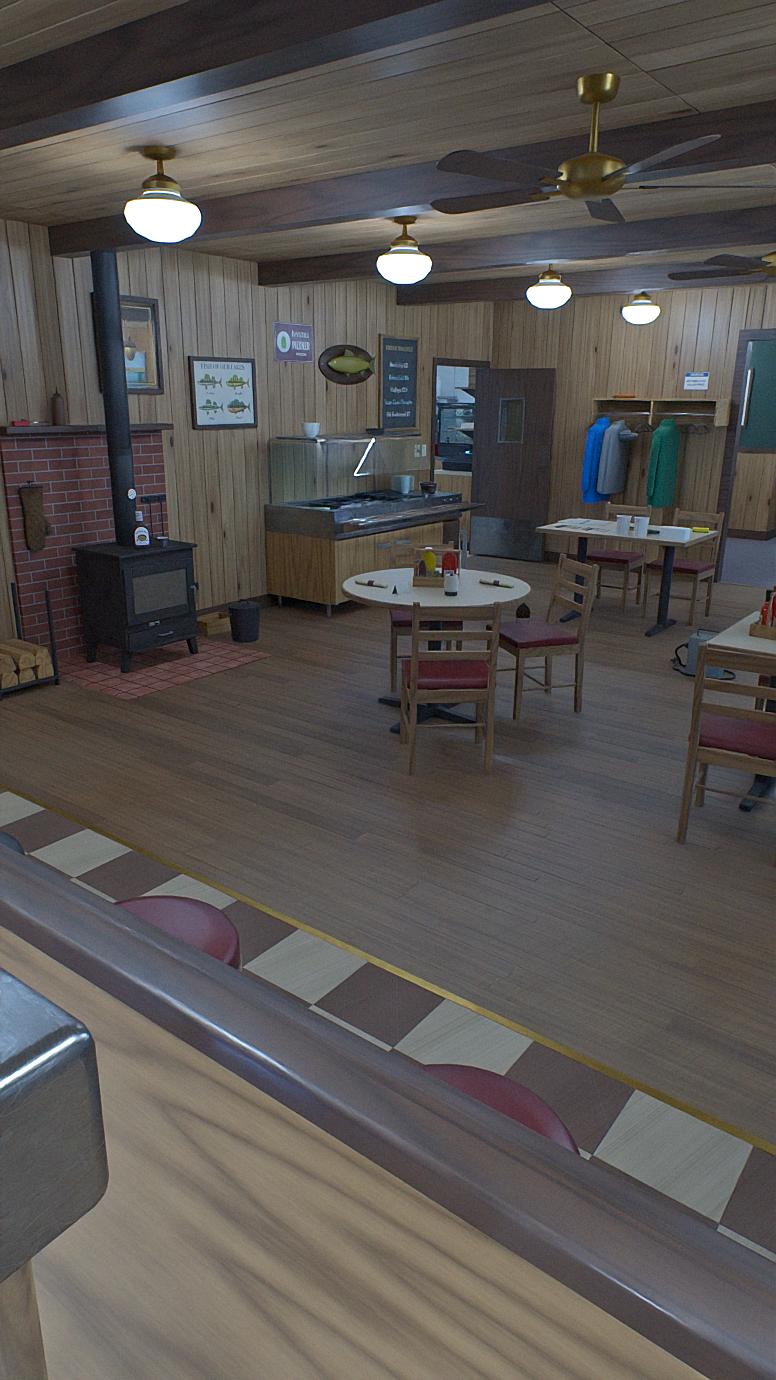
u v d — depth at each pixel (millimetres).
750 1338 648
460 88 2926
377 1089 866
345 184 4111
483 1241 746
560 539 9733
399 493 8268
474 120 3261
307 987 2743
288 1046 924
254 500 7275
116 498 5769
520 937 3007
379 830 3736
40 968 1092
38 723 4909
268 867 3436
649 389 8767
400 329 8352
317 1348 662
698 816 3892
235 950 1648
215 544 7029
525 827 3774
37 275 5459
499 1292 704
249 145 3616
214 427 6754
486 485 9925
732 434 8402
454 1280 713
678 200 4554
